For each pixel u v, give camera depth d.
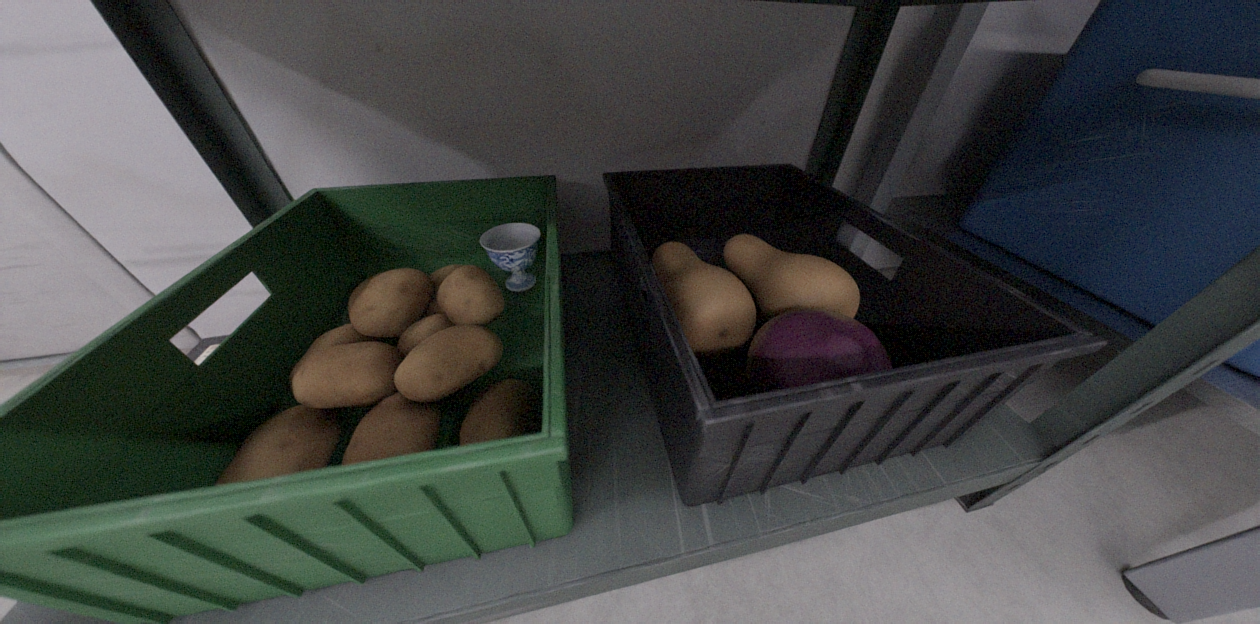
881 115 0.554
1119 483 0.408
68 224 0.416
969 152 0.635
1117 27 0.346
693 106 0.488
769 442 0.230
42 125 0.358
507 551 0.252
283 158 0.425
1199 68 0.301
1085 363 0.563
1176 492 0.399
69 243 0.429
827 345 0.267
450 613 0.224
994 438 0.329
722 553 0.267
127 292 0.481
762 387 0.292
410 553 0.223
